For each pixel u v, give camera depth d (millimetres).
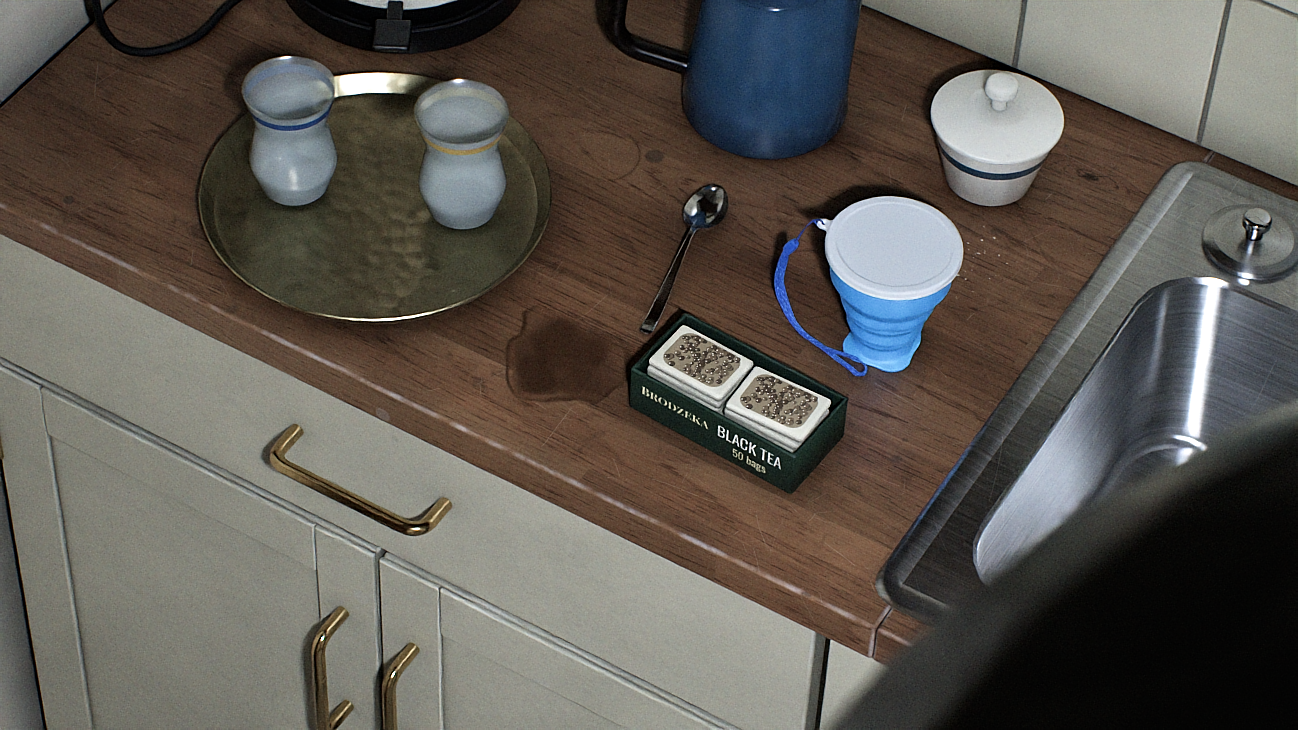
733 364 2112
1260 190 2286
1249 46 2234
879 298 2095
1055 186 2286
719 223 2250
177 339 2265
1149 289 2221
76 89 2314
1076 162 2303
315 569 2354
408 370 2150
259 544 2382
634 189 2269
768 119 2264
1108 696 306
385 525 2207
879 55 2369
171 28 2360
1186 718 297
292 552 2355
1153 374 2277
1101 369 2186
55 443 2443
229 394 2275
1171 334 2258
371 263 2209
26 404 2418
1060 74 2342
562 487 2101
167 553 2460
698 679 2196
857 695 342
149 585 2505
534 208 2248
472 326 2178
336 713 2440
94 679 2650
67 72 2325
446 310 2173
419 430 2145
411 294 2191
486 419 2124
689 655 2184
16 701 2717
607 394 2142
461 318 2182
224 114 2303
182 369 2286
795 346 2177
